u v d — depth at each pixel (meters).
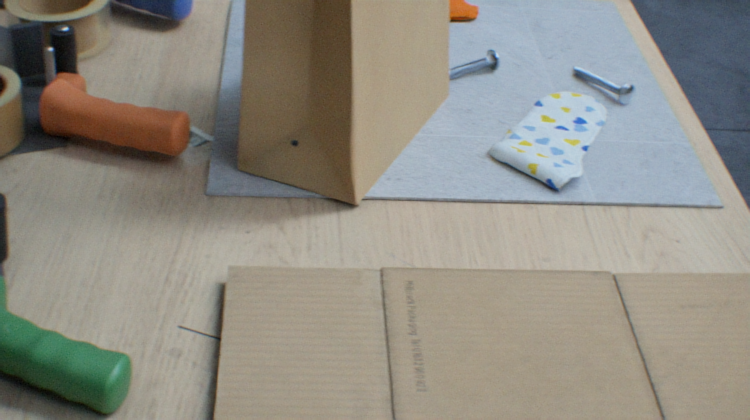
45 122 1.007
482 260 0.908
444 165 1.018
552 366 0.783
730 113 3.071
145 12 1.261
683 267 0.915
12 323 0.747
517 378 0.771
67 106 0.995
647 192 1.000
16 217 0.920
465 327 0.814
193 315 0.831
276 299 0.829
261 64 0.933
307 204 0.960
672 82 1.192
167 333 0.812
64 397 0.735
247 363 0.770
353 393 0.751
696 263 0.920
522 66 1.192
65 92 1.003
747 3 3.739
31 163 0.989
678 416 0.748
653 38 3.446
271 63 0.932
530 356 0.791
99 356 0.734
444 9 1.069
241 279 0.846
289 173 0.973
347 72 0.897
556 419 0.740
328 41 0.905
